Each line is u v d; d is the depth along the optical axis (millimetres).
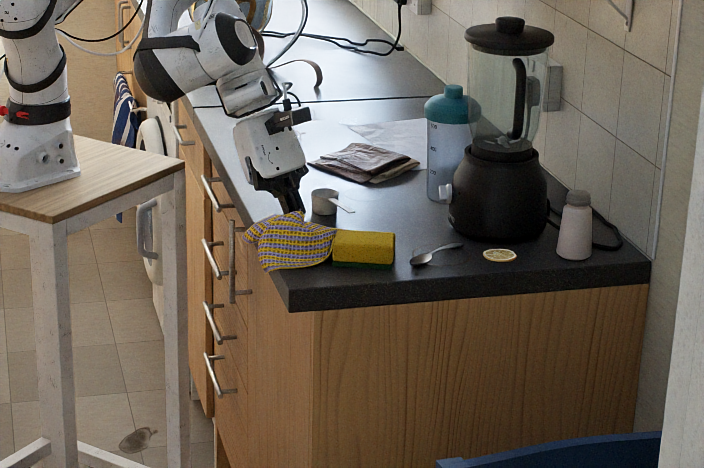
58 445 2718
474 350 2296
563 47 2620
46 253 2577
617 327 2349
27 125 2691
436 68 3367
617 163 2427
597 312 2329
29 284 4423
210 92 3175
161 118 3751
